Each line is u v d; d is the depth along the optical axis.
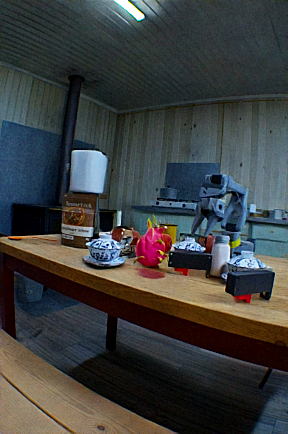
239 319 0.416
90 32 1.876
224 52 2.015
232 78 2.483
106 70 2.595
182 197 3.332
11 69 2.410
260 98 2.738
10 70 2.403
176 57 2.223
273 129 2.686
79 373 1.252
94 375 1.253
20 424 0.419
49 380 0.594
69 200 0.948
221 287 0.582
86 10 1.579
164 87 2.940
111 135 3.892
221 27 1.660
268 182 2.739
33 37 1.905
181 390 1.183
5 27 1.680
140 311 0.576
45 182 3.014
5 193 2.602
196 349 1.618
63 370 1.256
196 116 3.204
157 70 2.526
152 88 3.001
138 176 3.722
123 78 2.780
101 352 1.494
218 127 3.047
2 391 0.509
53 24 1.735
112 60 2.369
